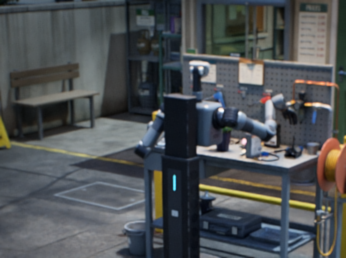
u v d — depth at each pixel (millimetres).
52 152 9548
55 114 10870
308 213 7319
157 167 5824
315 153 5538
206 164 5603
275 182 8304
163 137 5478
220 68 5943
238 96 5899
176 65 9493
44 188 8082
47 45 10535
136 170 8761
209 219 5796
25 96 10391
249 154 5427
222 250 6400
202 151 5634
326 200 5660
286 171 5240
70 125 11042
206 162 5599
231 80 5896
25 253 6320
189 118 4902
